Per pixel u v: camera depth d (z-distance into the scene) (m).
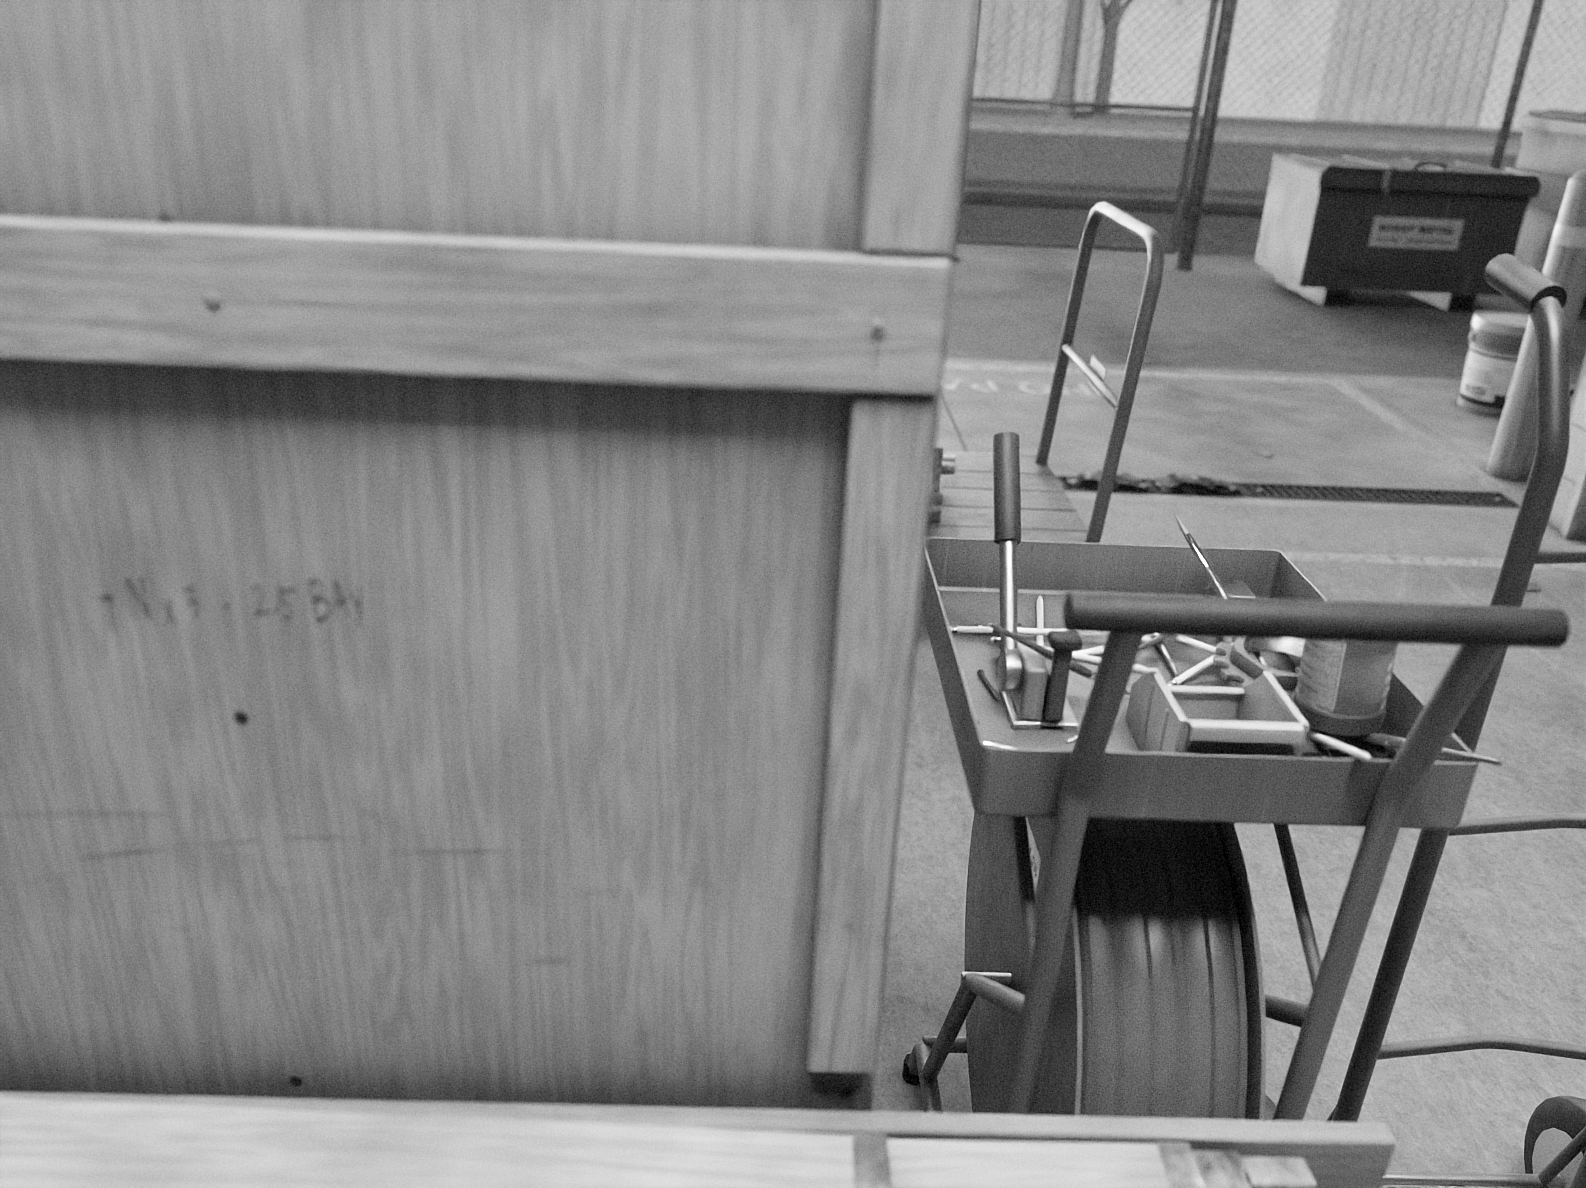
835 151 0.645
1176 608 0.863
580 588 0.743
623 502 0.721
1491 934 2.200
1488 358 5.208
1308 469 4.519
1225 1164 0.865
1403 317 7.086
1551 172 7.327
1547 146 7.373
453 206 0.654
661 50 0.625
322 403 0.695
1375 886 1.039
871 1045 0.873
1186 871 1.213
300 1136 0.801
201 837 0.811
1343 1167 0.898
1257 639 1.247
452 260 0.648
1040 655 1.156
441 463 0.710
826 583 0.744
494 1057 0.890
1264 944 2.148
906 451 0.698
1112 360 5.866
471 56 0.625
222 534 0.726
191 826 0.807
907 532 0.717
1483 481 4.481
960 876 2.281
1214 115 7.764
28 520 0.721
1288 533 3.928
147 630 0.750
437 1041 0.883
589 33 0.621
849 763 0.779
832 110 0.637
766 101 0.635
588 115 0.636
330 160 0.644
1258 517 4.047
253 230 0.645
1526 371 4.376
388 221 0.656
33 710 0.771
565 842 0.816
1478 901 2.283
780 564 0.738
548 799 0.803
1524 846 2.446
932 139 0.631
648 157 0.645
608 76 0.629
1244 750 1.041
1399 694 1.147
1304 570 3.662
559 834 0.814
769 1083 0.903
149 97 0.630
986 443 4.627
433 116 0.636
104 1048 0.882
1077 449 4.610
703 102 0.635
